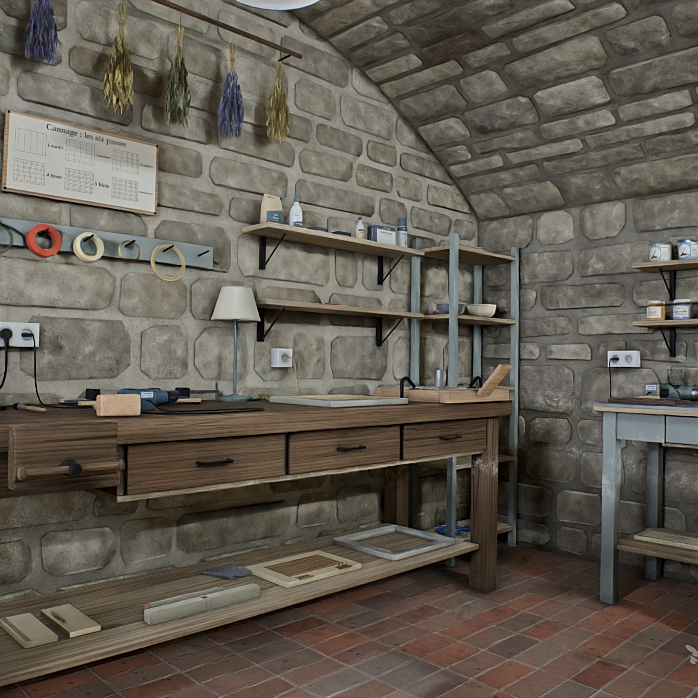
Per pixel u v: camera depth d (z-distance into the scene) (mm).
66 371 2464
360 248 3358
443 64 3278
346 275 3435
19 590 2349
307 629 2660
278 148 3142
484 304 3880
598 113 3202
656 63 2837
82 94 2500
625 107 3104
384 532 3290
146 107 2687
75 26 2497
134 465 1930
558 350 3804
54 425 1654
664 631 2641
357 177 3510
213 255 2900
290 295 3189
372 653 2442
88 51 2521
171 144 2770
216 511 2902
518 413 4000
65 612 2133
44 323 2411
